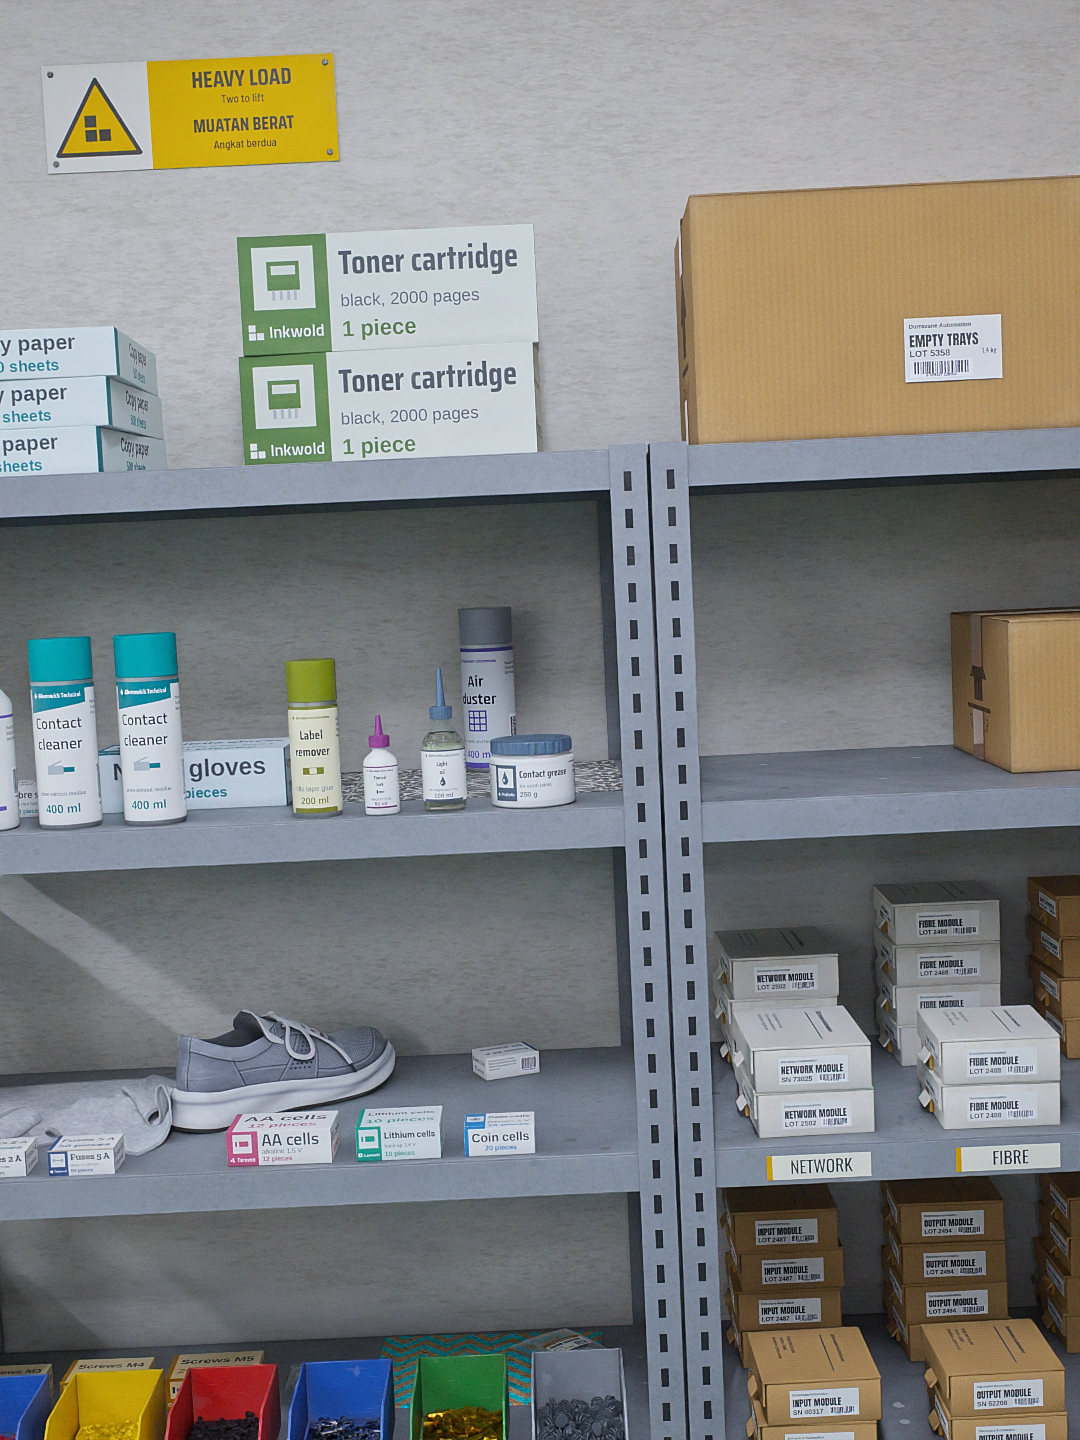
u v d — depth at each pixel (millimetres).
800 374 2006
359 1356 2442
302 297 2139
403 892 2461
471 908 2463
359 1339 2495
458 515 2419
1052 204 1984
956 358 1999
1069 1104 2134
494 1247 2503
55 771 2010
